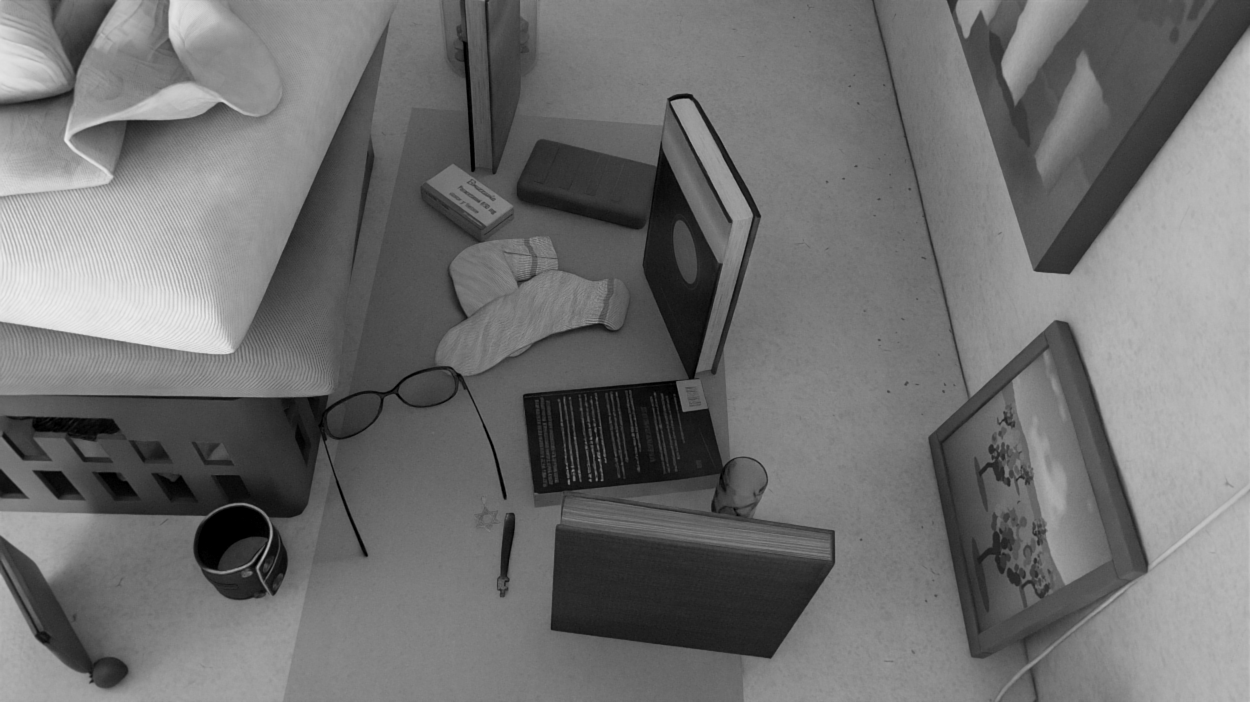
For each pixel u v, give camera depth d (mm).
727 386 963
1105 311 740
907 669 808
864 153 1190
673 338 983
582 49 1262
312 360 639
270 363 633
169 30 607
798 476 909
